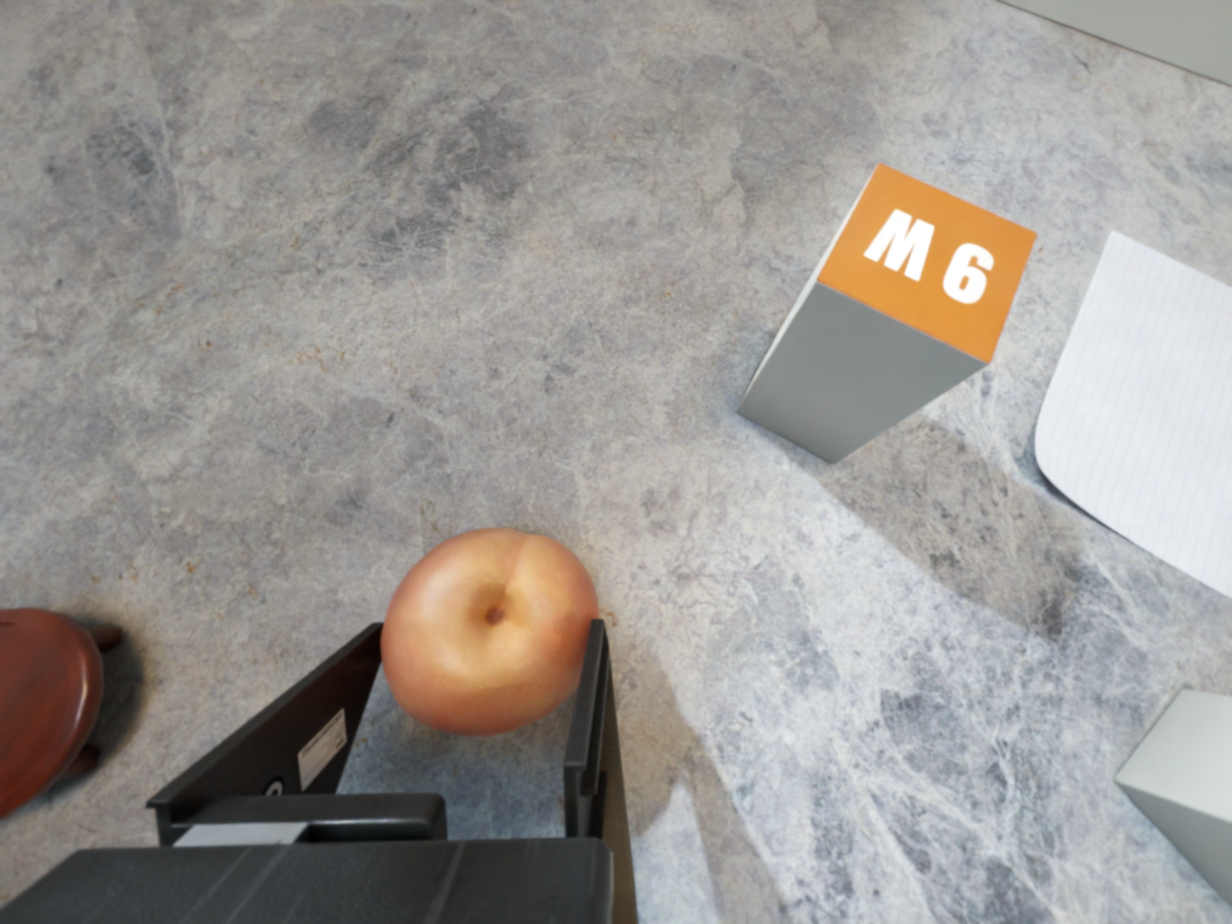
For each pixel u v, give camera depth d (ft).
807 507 0.796
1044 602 0.766
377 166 0.973
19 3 1.065
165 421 0.787
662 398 0.844
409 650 0.469
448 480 0.780
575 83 1.074
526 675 0.490
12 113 0.969
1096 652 0.746
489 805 0.645
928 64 1.152
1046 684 0.728
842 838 0.654
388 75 1.053
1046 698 0.722
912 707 0.709
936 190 0.544
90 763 0.627
